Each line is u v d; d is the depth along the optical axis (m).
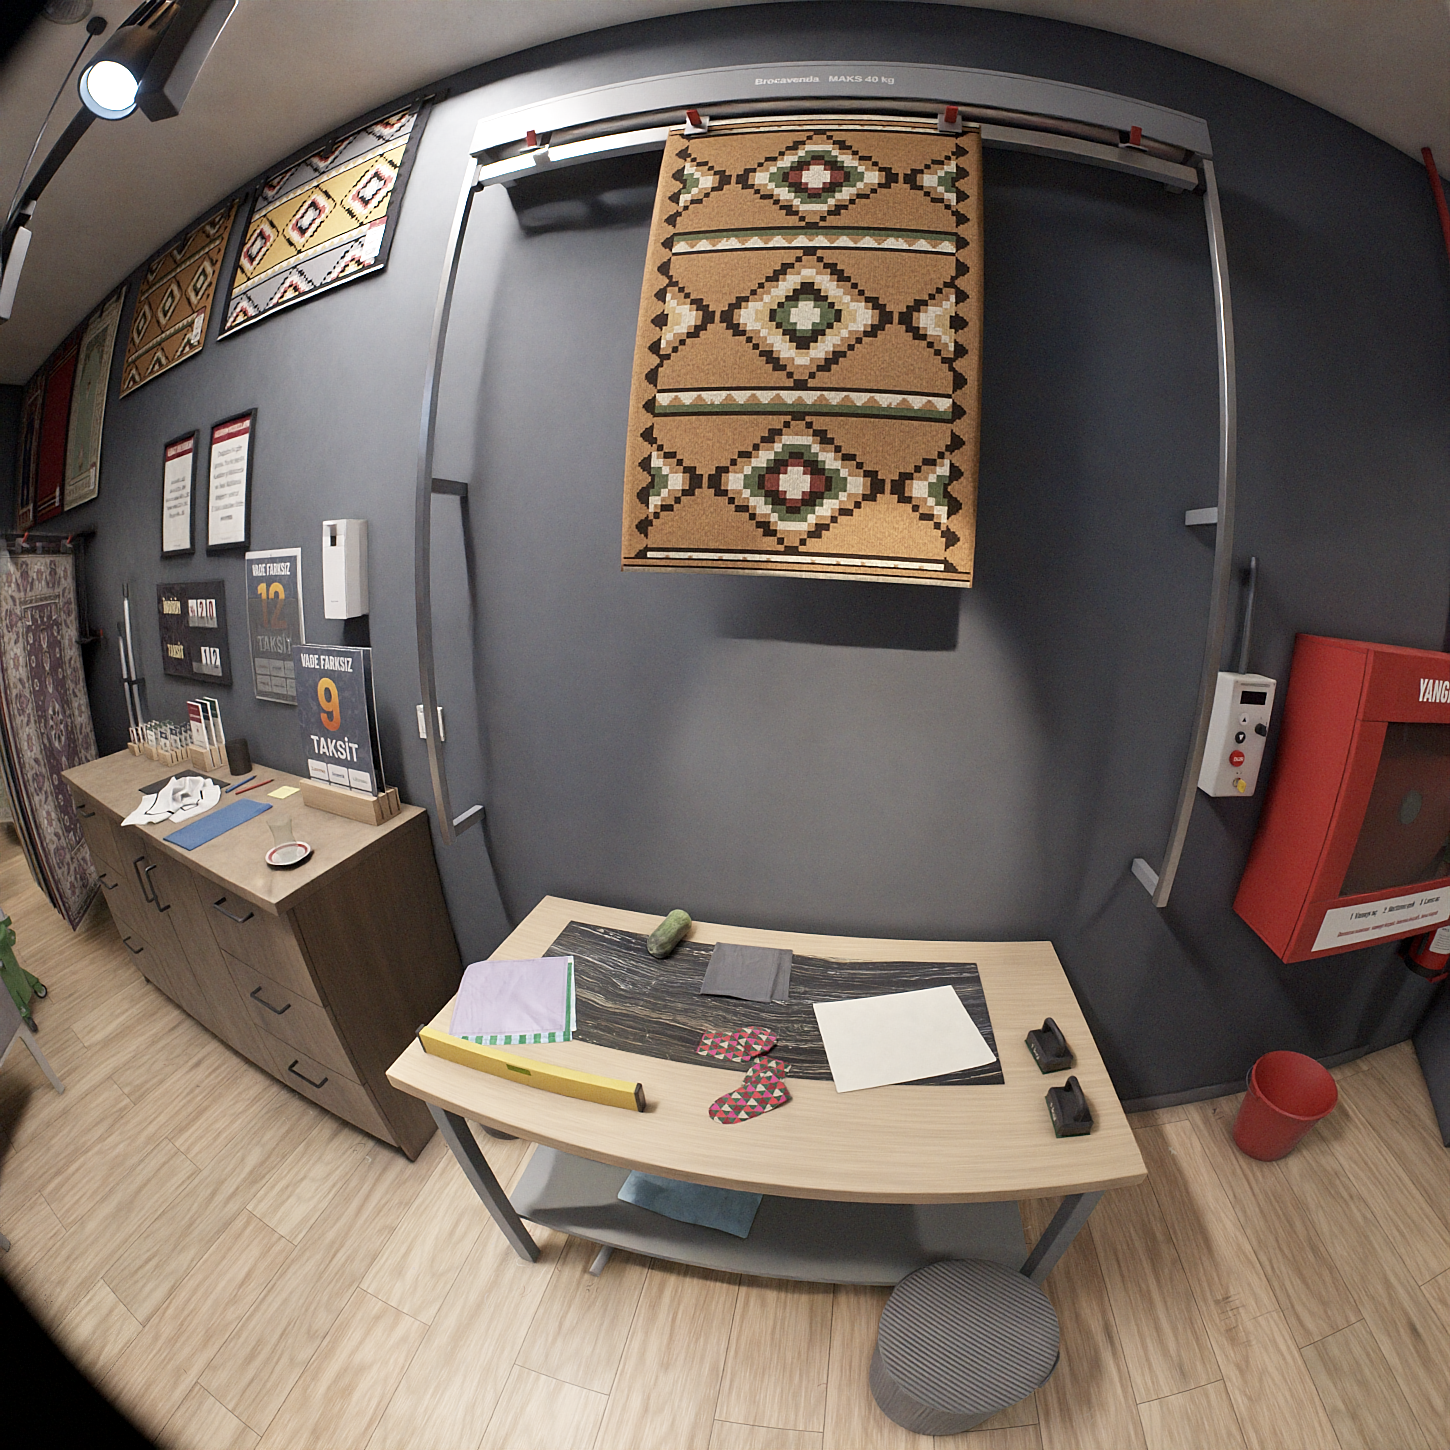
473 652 1.151
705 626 1.114
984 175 0.915
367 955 0.964
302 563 1.137
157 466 1.106
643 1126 0.655
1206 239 0.904
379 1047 0.935
